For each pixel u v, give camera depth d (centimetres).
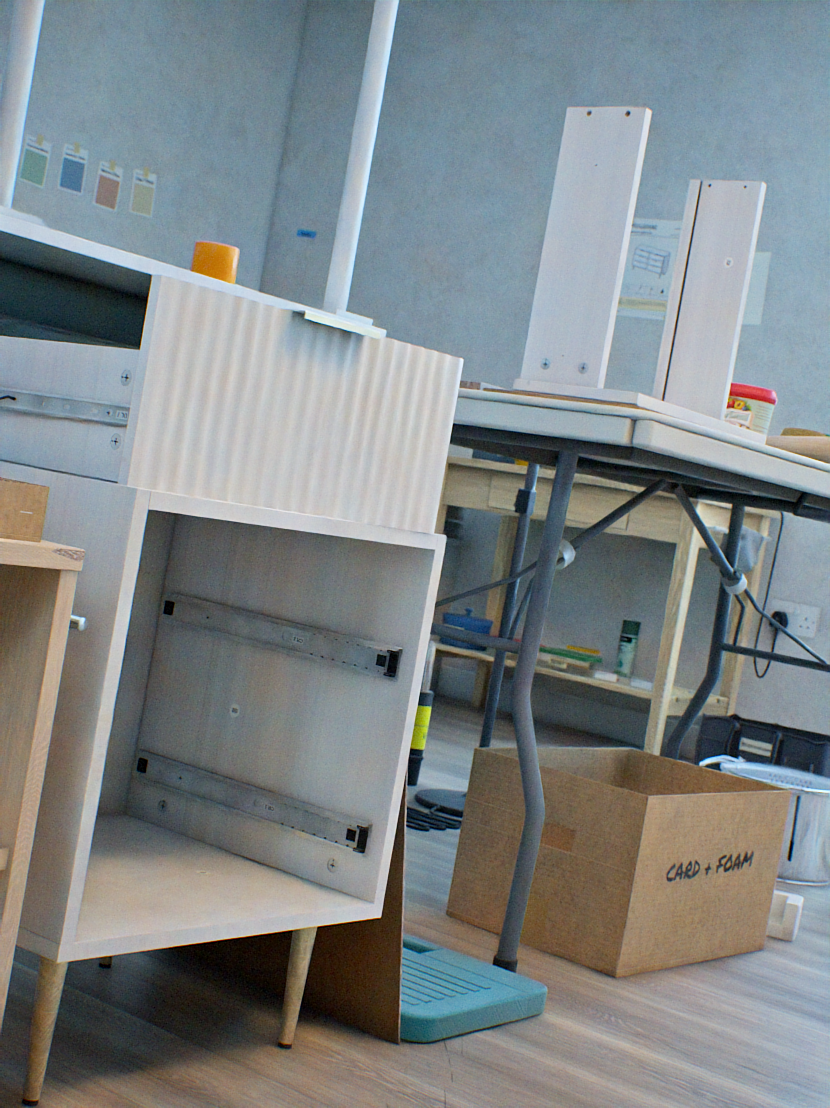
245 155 595.3
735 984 238.6
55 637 136.8
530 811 217.4
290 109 608.5
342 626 183.4
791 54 491.9
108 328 294.1
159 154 564.5
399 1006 185.3
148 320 145.6
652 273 513.6
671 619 447.4
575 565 521.5
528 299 540.0
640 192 518.5
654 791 277.2
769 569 482.9
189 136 573.7
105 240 552.2
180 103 568.3
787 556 479.9
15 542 131.7
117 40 543.7
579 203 218.4
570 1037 200.0
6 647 139.4
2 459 159.3
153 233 567.7
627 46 525.6
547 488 474.8
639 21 523.7
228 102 585.2
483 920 245.4
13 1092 153.9
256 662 190.4
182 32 564.3
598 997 219.5
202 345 149.0
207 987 195.0
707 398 246.6
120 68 546.3
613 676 463.6
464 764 403.7
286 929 167.2
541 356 219.9
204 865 181.9
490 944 237.2
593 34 533.5
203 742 194.2
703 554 495.7
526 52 548.4
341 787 181.7
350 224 304.9
